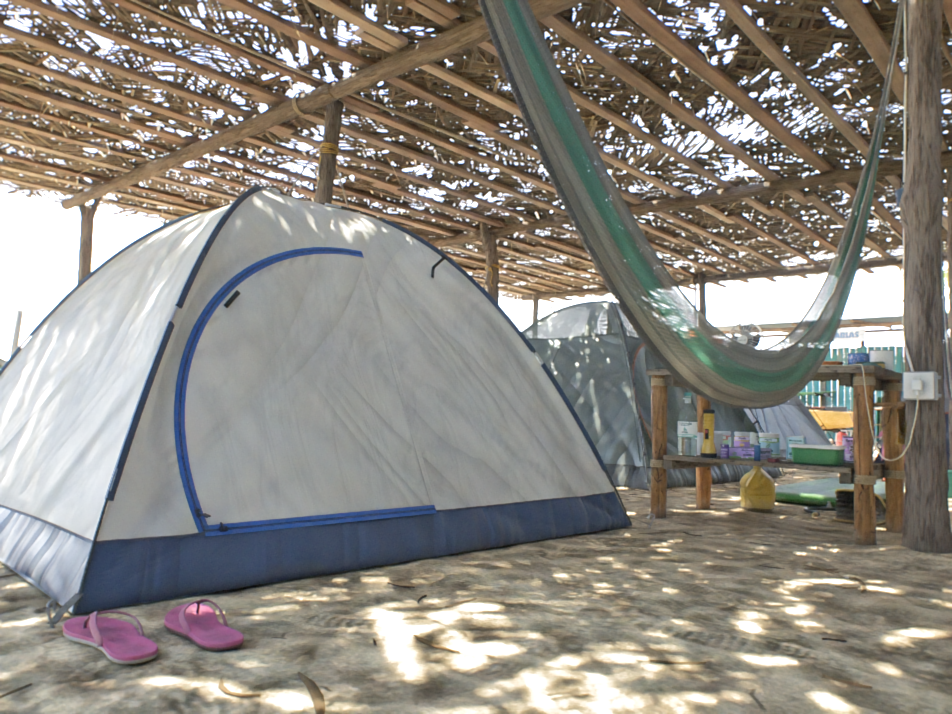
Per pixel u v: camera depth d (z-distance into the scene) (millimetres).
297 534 1818
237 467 1806
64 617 1410
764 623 1536
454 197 7408
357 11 3841
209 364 1902
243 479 1801
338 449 2054
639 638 1394
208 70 4527
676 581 1895
